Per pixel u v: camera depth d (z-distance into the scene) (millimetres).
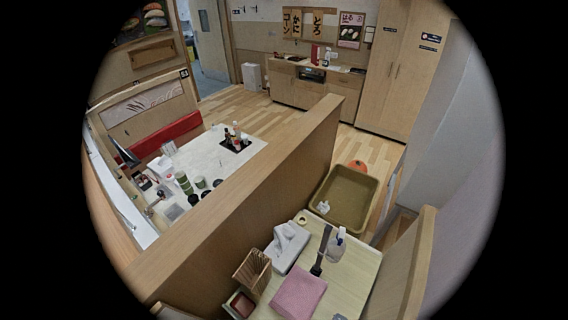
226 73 4655
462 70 642
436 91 1097
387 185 2240
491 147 349
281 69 3333
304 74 3185
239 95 4229
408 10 1857
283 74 3370
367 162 2558
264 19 3456
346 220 1195
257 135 3029
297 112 3627
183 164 1502
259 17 3485
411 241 577
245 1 3429
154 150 1776
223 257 573
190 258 418
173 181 1360
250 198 565
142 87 1516
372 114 2827
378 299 609
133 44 2500
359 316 645
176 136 1942
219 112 3616
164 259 399
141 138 1668
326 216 1107
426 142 925
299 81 3270
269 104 3882
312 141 901
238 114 3553
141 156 1674
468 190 401
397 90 2436
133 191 1132
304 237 835
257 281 586
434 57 1979
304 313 597
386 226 1356
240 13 3648
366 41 2627
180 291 440
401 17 1941
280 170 708
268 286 734
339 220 1196
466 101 664
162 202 1213
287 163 741
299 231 856
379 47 2266
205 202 527
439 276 360
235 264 663
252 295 706
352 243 877
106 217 480
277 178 711
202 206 517
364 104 2810
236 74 4593
